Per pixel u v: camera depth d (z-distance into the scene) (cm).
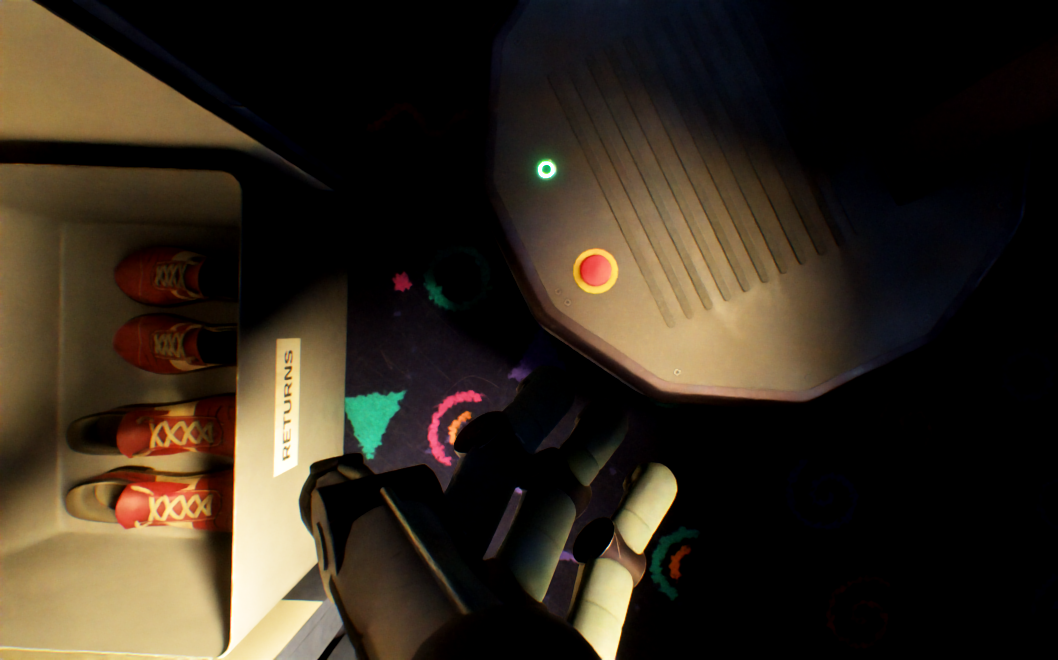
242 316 56.4
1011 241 58.9
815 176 58.8
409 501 8.0
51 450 85.8
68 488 87.3
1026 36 39.5
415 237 85.4
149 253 82.5
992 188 58.4
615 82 59.0
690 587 85.8
